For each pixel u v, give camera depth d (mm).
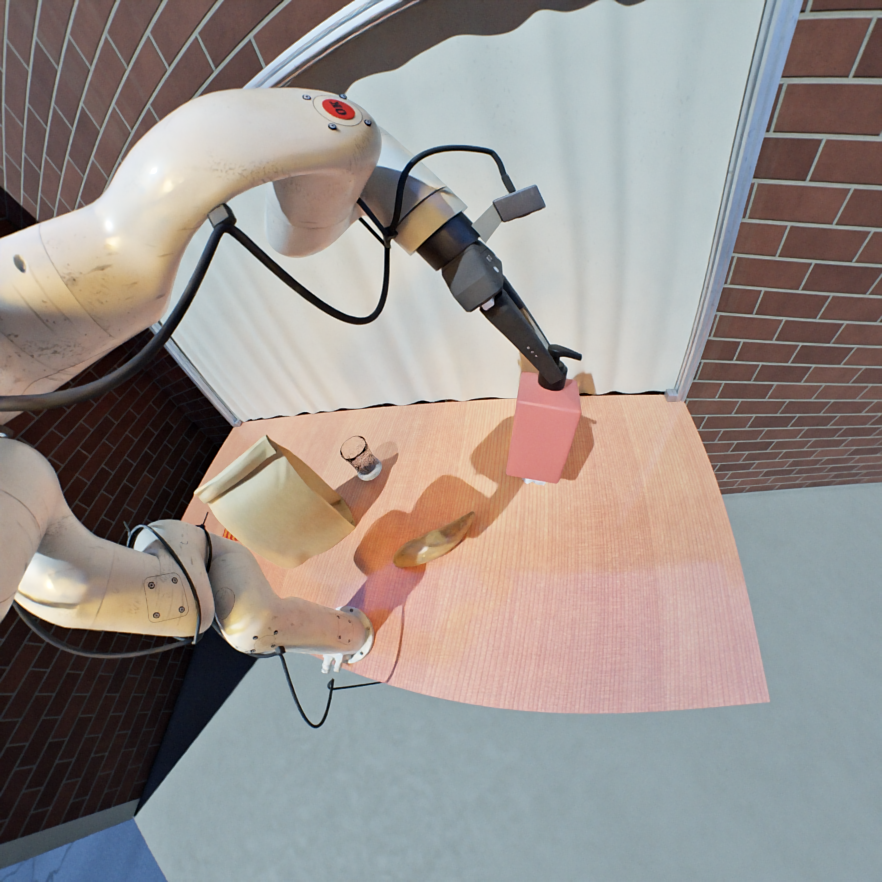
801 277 303
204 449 1492
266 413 1080
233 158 75
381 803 584
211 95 61
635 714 615
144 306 105
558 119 262
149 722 740
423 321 660
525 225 436
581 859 351
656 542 438
